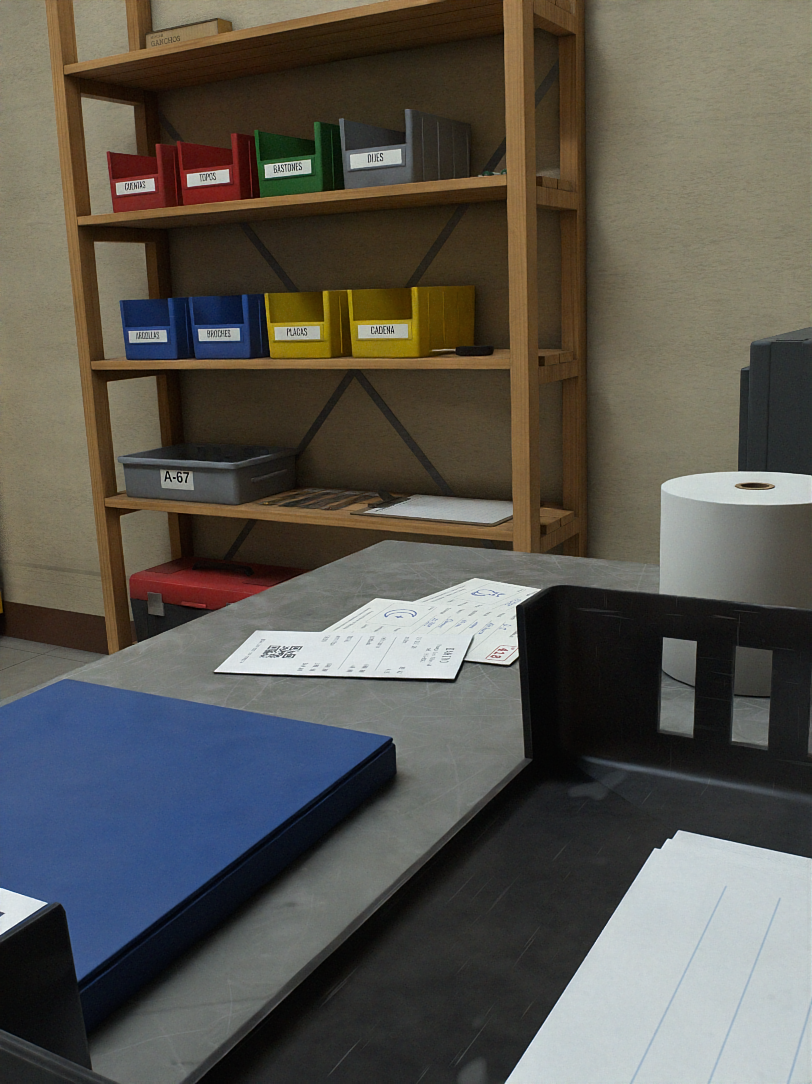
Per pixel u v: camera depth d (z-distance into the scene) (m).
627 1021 0.235
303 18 1.879
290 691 0.462
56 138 2.589
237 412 2.490
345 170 1.928
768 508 0.416
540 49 1.964
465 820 0.318
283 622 0.560
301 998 0.245
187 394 2.553
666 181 1.904
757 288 1.867
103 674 0.492
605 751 0.371
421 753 0.394
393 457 2.307
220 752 0.367
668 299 1.947
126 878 0.288
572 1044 0.228
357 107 2.173
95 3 2.445
